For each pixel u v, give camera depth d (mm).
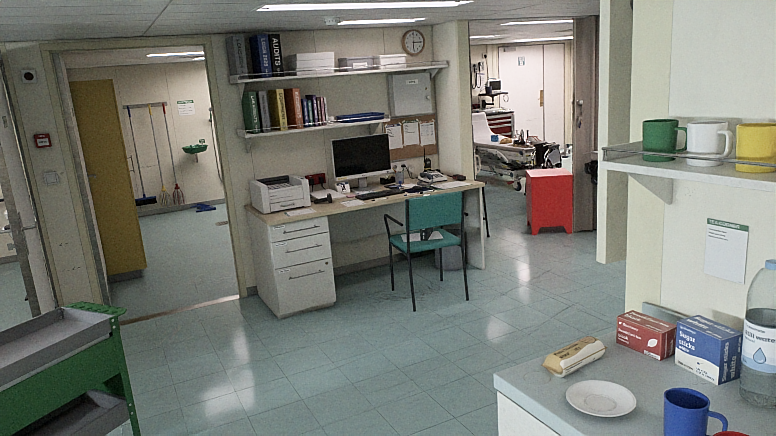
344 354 3588
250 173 4526
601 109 1725
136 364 3670
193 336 4021
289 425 2890
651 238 1633
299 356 3608
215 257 5854
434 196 4018
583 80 5408
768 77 1279
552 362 1424
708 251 1480
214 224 7275
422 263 5179
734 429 1186
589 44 5314
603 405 1292
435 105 5154
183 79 7990
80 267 4108
